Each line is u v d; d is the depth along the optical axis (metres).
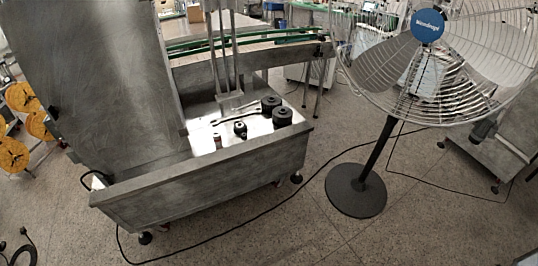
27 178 1.083
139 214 0.779
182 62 1.050
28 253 0.649
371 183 1.236
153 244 0.915
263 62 1.253
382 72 0.676
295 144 1.038
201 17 1.595
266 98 1.047
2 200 0.847
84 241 0.835
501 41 0.346
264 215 1.112
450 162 1.403
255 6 6.589
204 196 0.930
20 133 1.549
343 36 3.632
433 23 0.423
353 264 0.874
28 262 0.609
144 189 0.696
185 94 1.179
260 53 1.203
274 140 0.914
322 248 0.954
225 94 1.146
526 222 0.836
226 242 0.973
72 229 0.871
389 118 0.846
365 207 1.109
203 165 0.787
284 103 1.104
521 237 0.765
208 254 0.912
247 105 1.074
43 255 0.682
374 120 1.858
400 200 1.162
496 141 1.051
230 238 0.993
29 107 1.063
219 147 0.830
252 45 1.275
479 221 0.948
